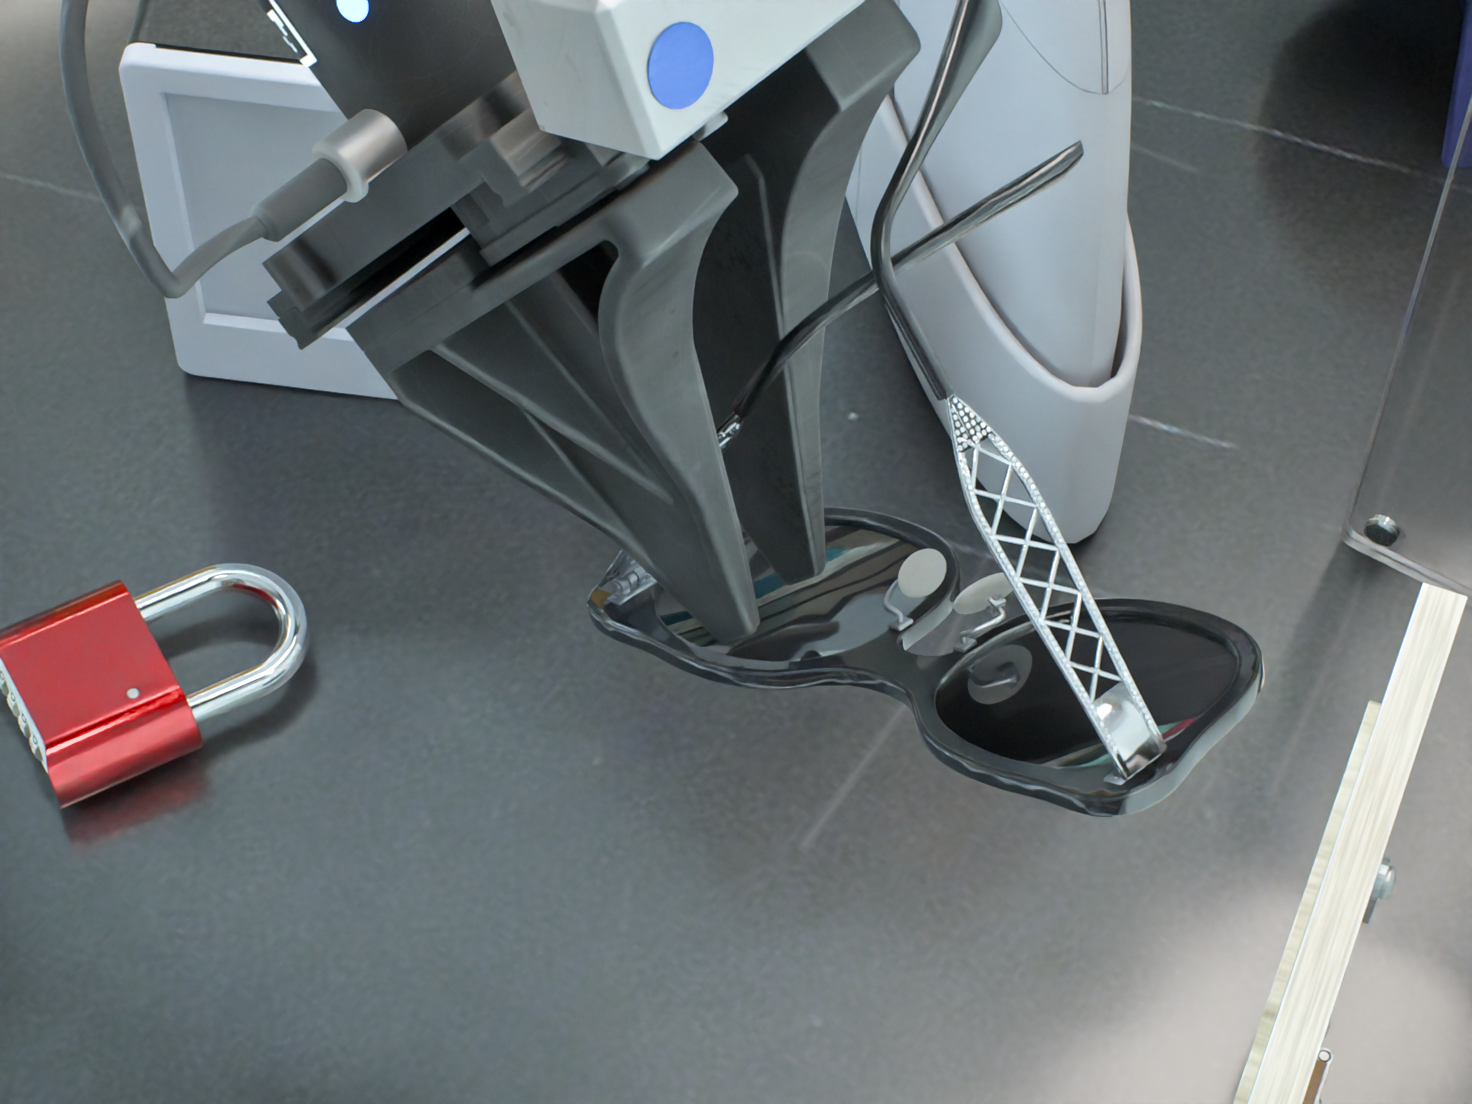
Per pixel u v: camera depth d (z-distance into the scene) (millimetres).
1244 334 911
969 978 806
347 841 824
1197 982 807
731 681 606
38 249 921
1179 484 884
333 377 890
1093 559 871
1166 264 924
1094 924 815
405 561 868
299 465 884
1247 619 862
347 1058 793
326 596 862
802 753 839
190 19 803
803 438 584
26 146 941
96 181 509
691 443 561
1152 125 950
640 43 448
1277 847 827
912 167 536
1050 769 552
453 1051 794
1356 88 959
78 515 874
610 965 807
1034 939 812
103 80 954
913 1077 792
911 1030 799
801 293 566
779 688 602
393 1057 793
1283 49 966
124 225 512
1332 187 939
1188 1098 790
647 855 823
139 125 814
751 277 564
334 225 552
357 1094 788
